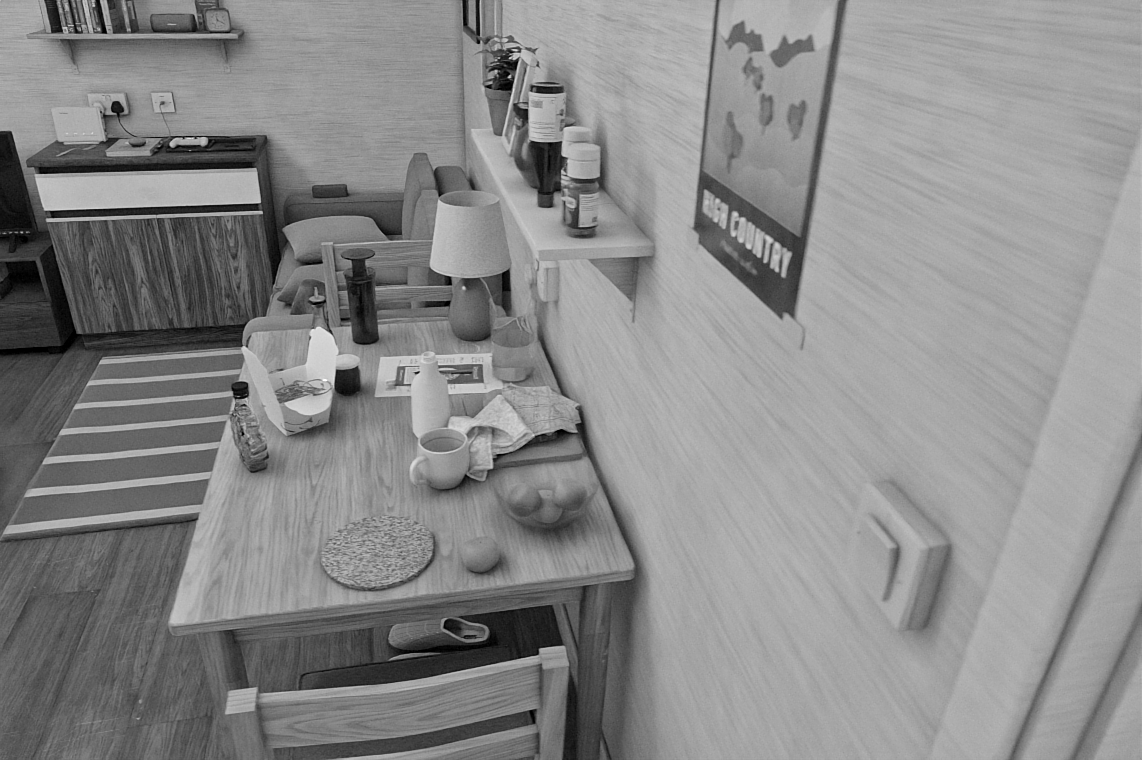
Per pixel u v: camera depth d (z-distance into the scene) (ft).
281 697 3.238
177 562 8.182
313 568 4.565
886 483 2.240
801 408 2.733
